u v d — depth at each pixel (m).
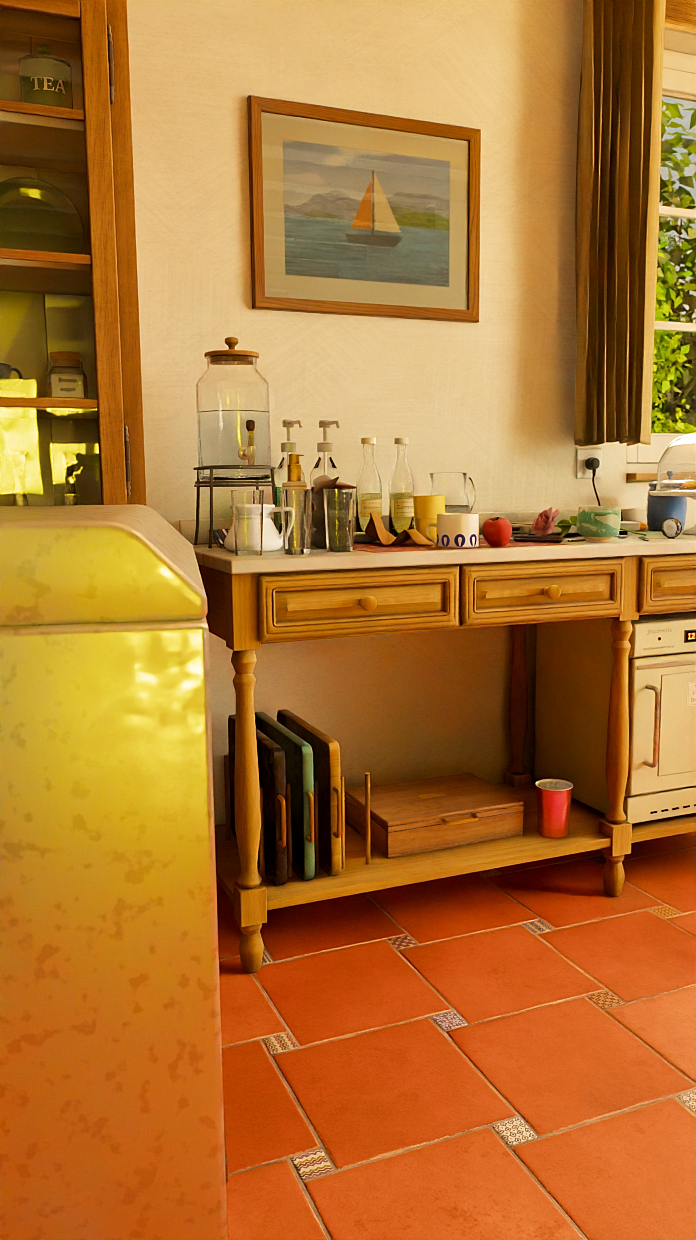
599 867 2.510
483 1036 1.750
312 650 2.488
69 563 0.847
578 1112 1.537
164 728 0.867
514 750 2.691
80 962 0.884
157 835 0.880
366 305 2.410
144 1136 0.918
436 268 2.478
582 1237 1.284
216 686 2.401
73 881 0.872
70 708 0.850
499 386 2.599
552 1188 1.372
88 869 0.873
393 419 2.493
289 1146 1.466
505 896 2.340
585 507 2.280
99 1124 0.909
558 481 2.709
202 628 0.861
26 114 1.814
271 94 2.268
